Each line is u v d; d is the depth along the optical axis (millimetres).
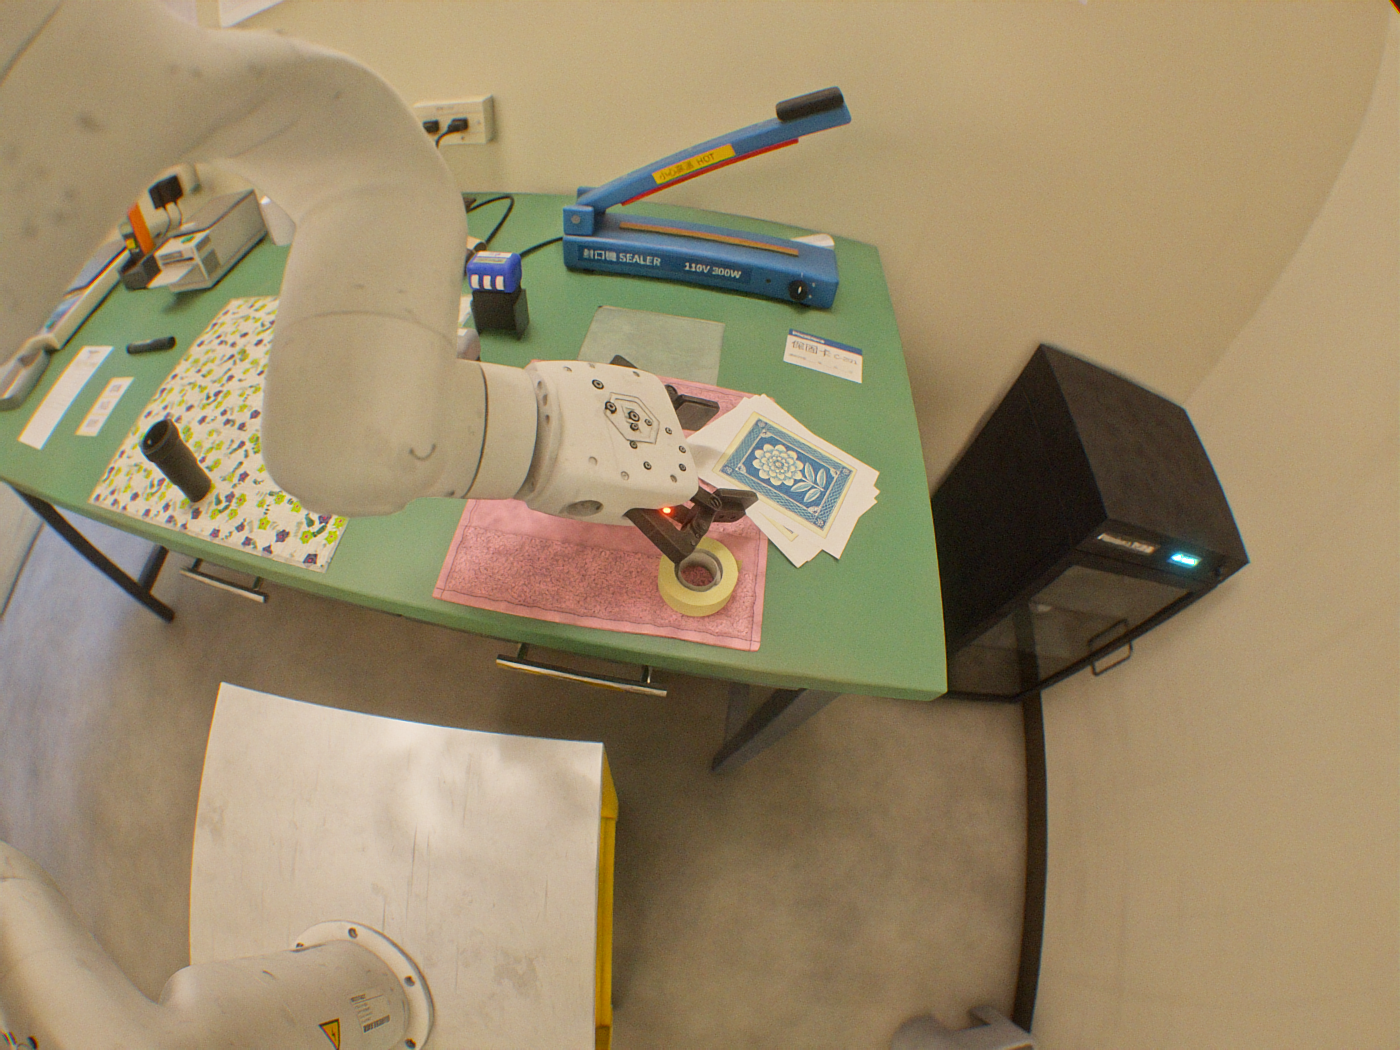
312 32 430
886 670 385
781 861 1036
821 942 944
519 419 264
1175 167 453
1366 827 226
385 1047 213
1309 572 470
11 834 539
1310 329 442
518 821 357
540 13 469
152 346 480
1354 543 375
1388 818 188
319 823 327
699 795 1098
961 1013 842
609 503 309
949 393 956
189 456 357
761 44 498
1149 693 824
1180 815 641
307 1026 151
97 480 379
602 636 377
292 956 203
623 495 307
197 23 326
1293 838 367
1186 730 696
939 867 1040
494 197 699
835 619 403
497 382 260
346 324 143
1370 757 266
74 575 1072
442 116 572
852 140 596
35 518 1076
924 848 1064
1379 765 243
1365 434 346
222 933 253
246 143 97
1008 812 1113
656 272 585
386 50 489
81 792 756
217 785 319
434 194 161
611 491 301
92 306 533
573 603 383
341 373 142
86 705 890
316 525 392
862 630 400
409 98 566
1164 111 389
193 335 508
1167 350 727
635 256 568
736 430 478
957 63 461
